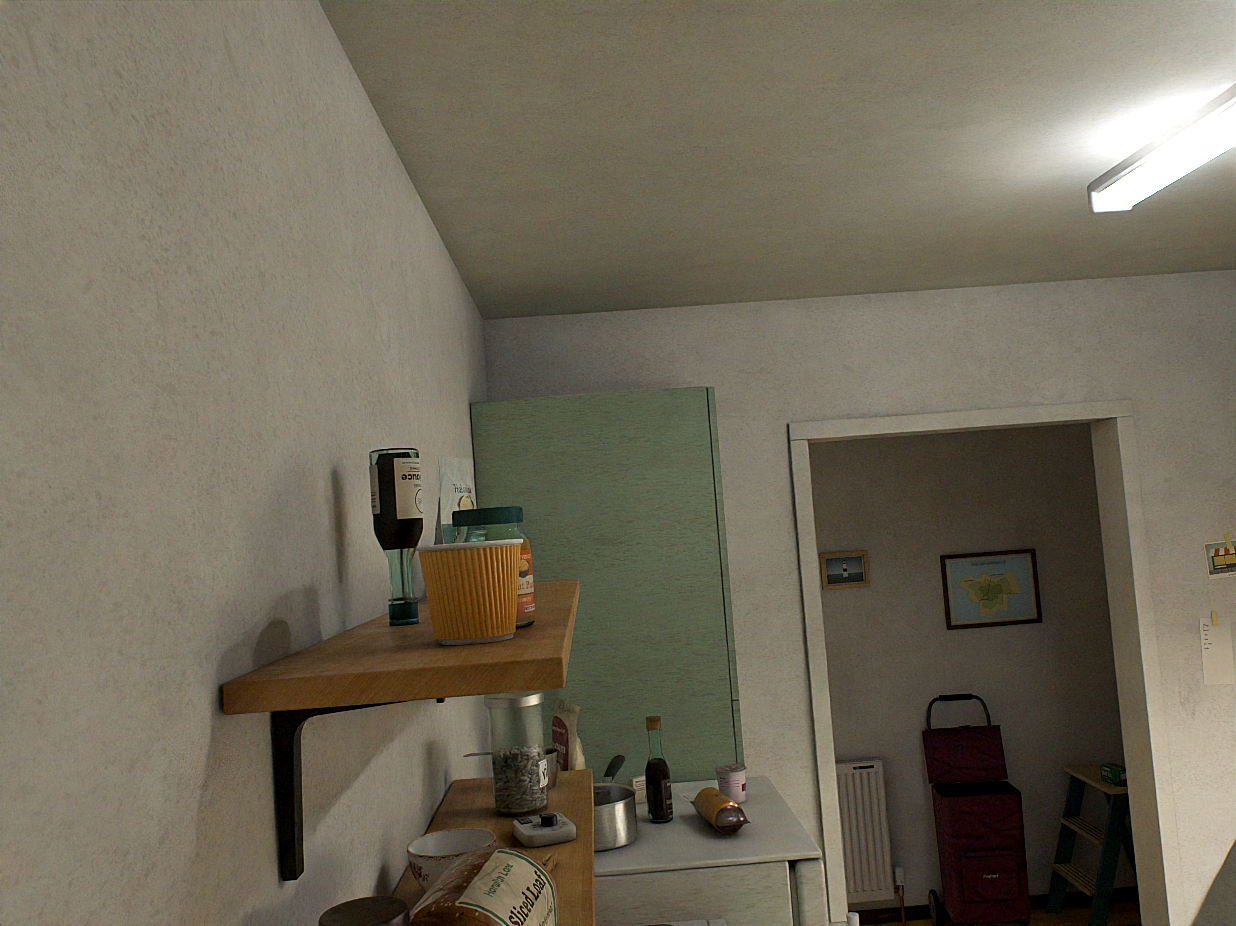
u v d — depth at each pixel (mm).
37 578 483
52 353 512
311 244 1041
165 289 659
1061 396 2964
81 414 537
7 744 449
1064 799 4599
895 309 2966
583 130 1583
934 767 4459
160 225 659
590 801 1522
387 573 1306
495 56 1316
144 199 637
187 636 654
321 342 1053
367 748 1127
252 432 812
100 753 531
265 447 843
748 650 2892
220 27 806
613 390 2929
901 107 1586
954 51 1401
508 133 1573
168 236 671
